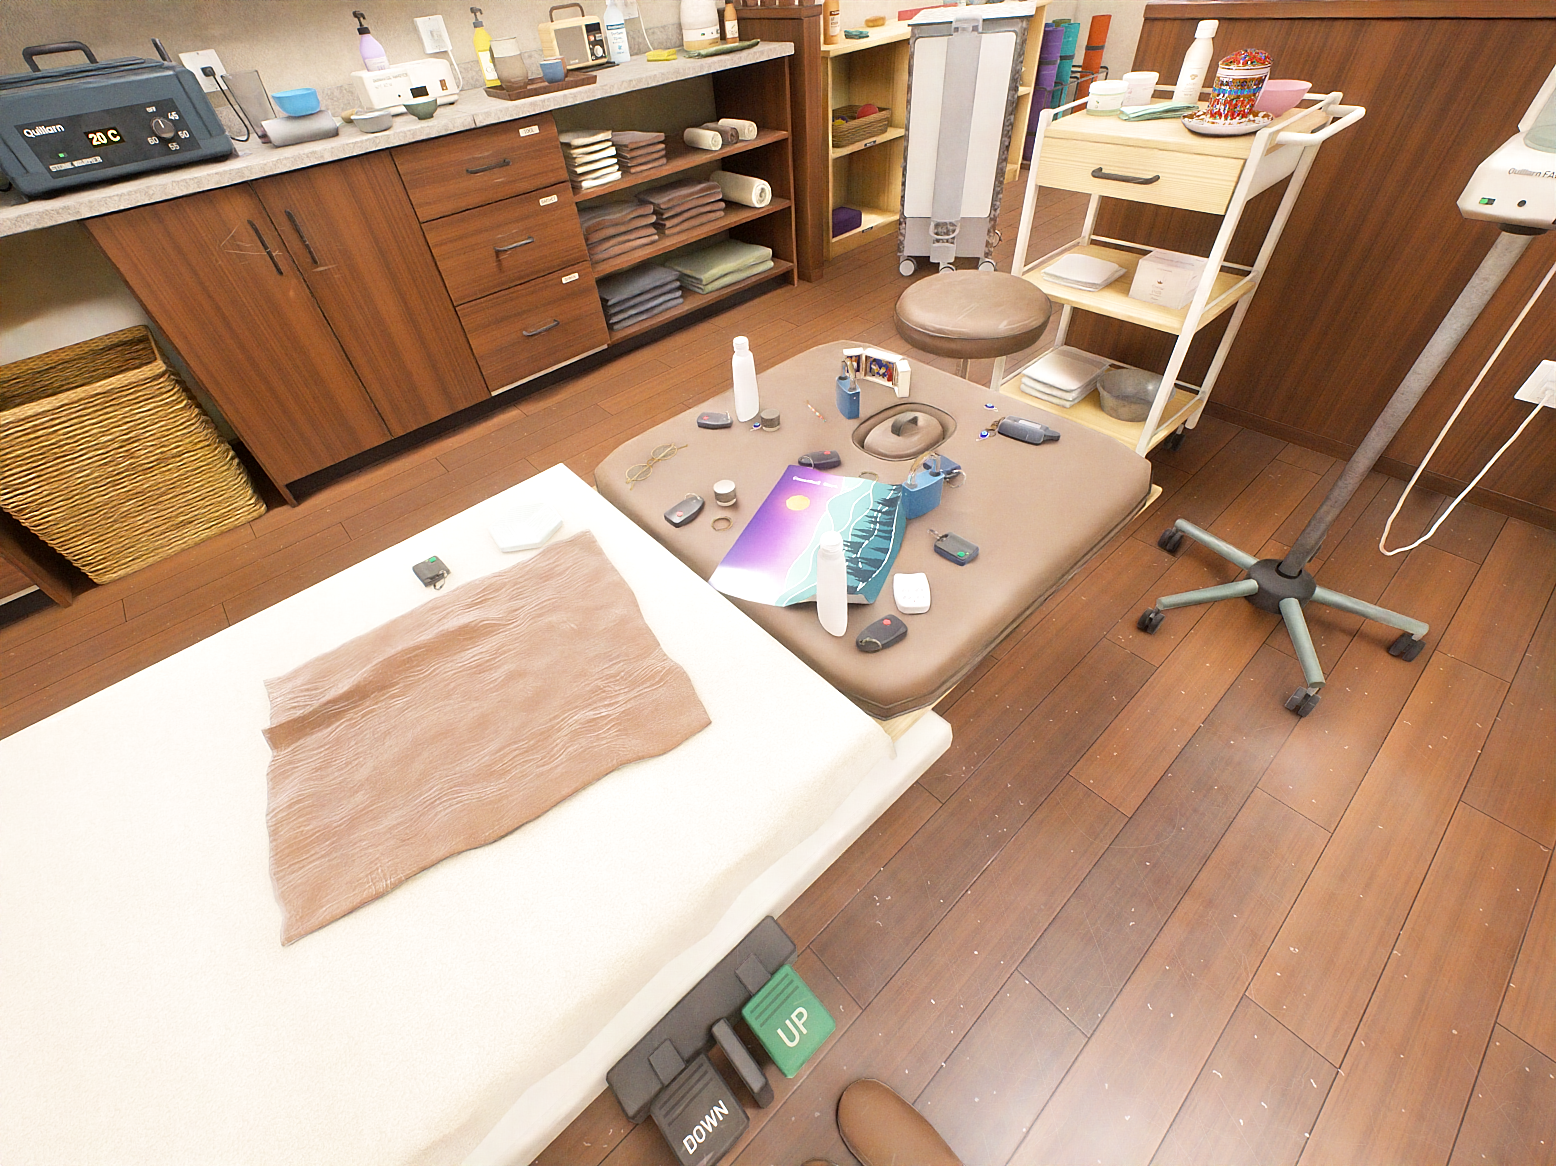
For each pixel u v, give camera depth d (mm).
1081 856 1104
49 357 1799
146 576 1861
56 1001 550
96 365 1866
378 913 578
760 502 957
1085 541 861
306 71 1915
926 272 2948
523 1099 848
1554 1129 823
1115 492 910
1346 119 1196
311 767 686
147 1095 497
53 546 1743
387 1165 457
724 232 3102
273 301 1745
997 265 2936
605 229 2332
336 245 1775
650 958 556
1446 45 1288
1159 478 1789
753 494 972
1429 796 1126
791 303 2831
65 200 1447
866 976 1006
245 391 1802
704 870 583
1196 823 1127
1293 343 1719
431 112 1803
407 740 701
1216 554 1570
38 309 1790
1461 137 1332
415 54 2057
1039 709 1311
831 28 2619
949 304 1434
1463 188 1364
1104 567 1571
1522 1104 842
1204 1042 914
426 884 594
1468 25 1256
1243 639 1389
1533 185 810
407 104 1771
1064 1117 870
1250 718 1258
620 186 2221
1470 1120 835
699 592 831
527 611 824
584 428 2235
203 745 725
